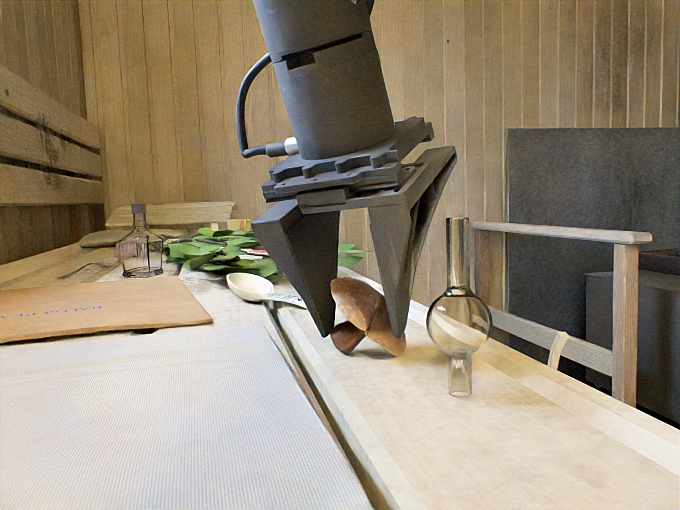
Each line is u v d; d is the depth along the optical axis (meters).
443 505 0.165
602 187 2.318
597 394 0.249
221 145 1.988
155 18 1.902
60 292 0.554
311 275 0.317
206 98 1.962
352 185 0.277
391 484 0.185
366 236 2.144
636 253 1.432
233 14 1.959
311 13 0.264
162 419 0.232
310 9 0.263
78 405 0.249
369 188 0.274
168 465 0.182
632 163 2.341
